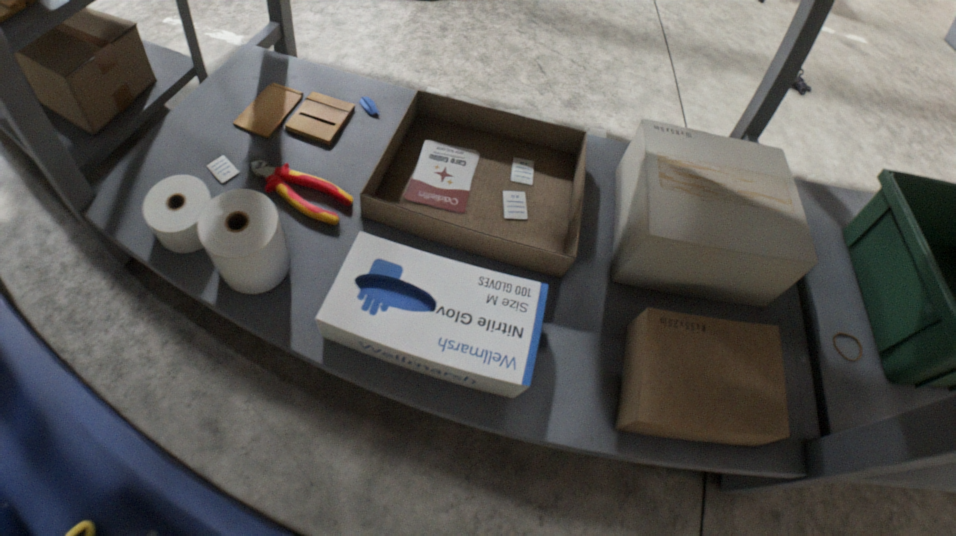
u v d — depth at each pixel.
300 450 0.444
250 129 0.740
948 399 0.113
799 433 0.235
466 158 0.679
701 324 0.353
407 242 0.559
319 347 0.433
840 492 0.224
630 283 0.465
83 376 0.493
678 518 0.286
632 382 0.335
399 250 0.482
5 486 0.216
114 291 0.639
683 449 0.272
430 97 0.741
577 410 0.343
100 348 0.542
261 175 0.648
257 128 0.743
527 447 0.430
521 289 0.428
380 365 0.414
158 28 1.405
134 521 0.226
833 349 0.299
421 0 1.533
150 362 0.538
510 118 0.691
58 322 0.565
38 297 0.597
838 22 1.351
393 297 0.440
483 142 0.709
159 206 0.536
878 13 1.414
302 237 0.567
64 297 0.610
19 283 0.612
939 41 1.160
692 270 0.410
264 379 0.537
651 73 1.148
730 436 0.246
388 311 0.416
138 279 0.667
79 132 0.825
